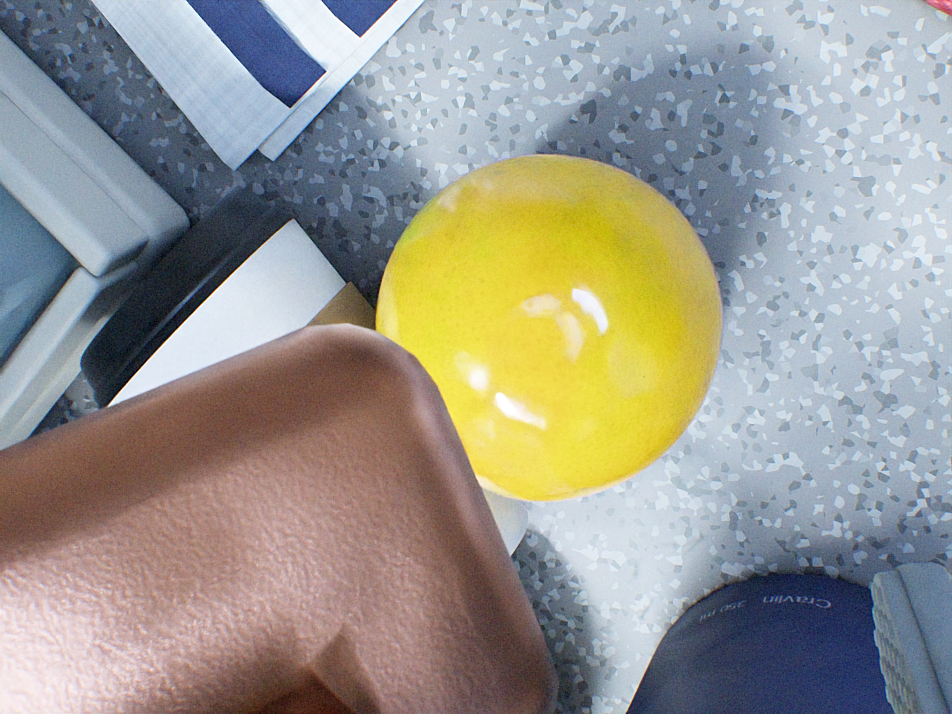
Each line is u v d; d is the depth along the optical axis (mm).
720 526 412
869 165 374
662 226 342
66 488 107
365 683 111
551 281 328
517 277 329
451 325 334
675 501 414
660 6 378
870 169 374
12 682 102
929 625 236
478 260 333
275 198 424
